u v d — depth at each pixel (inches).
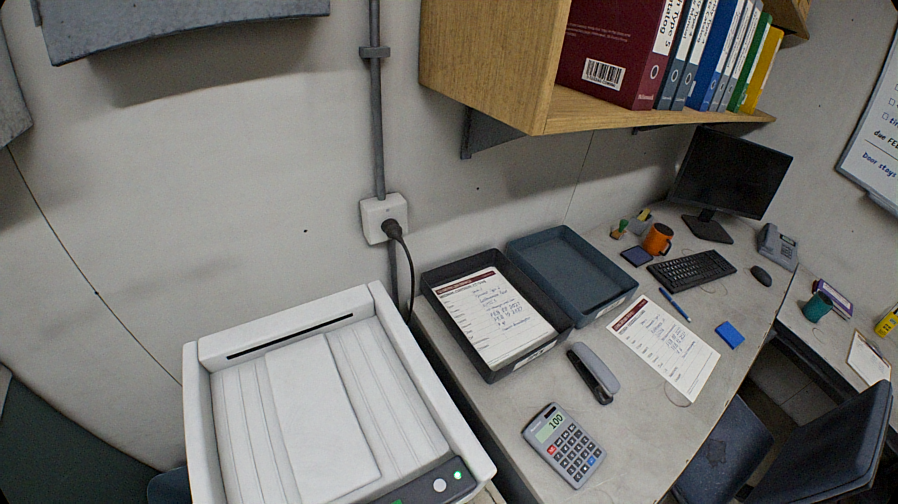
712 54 19.61
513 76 12.95
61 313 14.72
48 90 9.05
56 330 14.89
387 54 17.26
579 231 46.49
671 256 40.77
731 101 27.42
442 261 33.44
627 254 39.62
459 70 16.06
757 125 44.64
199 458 12.78
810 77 33.70
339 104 18.68
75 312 15.40
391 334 20.91
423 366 18.70
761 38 22.18
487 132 22.69
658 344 28.90
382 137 20.67
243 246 20.70
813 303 31.10
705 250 42.73
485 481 14.29
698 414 22.95
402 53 18.68
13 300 11.93
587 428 22.40
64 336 15.48
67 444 16.56
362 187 23.19
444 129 23.85
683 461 19.88
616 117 15.57
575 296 33.47
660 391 24.88
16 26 6.36
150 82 12.24
